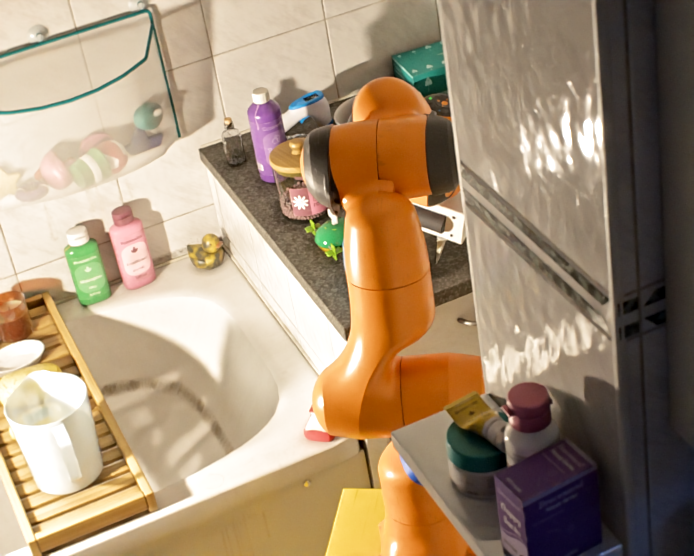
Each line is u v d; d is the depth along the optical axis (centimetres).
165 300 319.6
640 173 103.3
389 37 325.7
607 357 112.8
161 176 318.9
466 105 121.0
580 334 115.9
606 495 122.4
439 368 205.6
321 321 275.3
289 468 270.8
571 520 119.6
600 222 105.8
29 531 258.8
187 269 326.1
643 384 113.6
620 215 104.4
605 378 114.5
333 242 277.0
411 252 195.9
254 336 303.0
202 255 323.0
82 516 260.0
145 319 320.9
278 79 319.4
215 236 322.0
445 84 320.2
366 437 209.0
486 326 134.7
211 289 318.6
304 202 286.1
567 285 114.9
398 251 194.9
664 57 97.9
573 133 104.8
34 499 267.8
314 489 277.3
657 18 97.0
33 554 258.3
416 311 199.2
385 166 197.8
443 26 119.7
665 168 103.0
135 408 326.4
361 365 203.3
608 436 117.8
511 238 122.0
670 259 106.9
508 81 111.9
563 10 99.8
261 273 307.5
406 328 199.5
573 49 100.4
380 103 206.2
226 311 312.3
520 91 110.5
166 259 329.1
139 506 262.8
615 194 103.3
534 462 119.2
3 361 302.1
